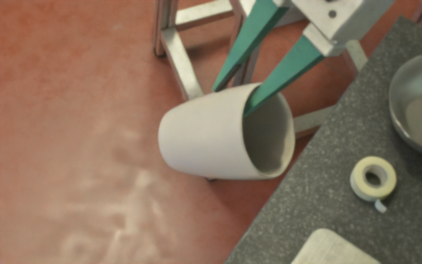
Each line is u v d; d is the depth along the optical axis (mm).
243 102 691
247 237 1063
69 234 1892
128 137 2010
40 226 1893
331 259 1041
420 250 1076
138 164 1982
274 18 687
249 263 1048
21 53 2082
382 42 1210
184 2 2192
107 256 1878
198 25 2036
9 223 1890
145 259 1883
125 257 1881
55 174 1951
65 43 2106
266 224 1072
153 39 2080
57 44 2103
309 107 2091
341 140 1135
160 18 1942
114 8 2164
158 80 2084
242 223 1941
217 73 2109
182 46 1971
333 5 628
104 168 1969
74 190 1939
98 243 1889
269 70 2126
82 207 1922
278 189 1095
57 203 1921
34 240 1878
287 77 679
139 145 2003
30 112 2014
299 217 1081
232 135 688
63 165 1963
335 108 1155
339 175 1112
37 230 1889
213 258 1899
